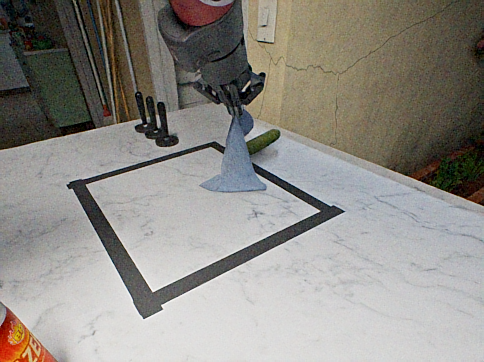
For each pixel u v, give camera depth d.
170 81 1.673
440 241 0.452
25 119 3.982
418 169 1.981
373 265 0.418
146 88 1.750
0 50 4.611
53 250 0.468
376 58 1.091
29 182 0.646
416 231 0.472
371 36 1.011
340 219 0.503
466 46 1.421
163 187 0.608
